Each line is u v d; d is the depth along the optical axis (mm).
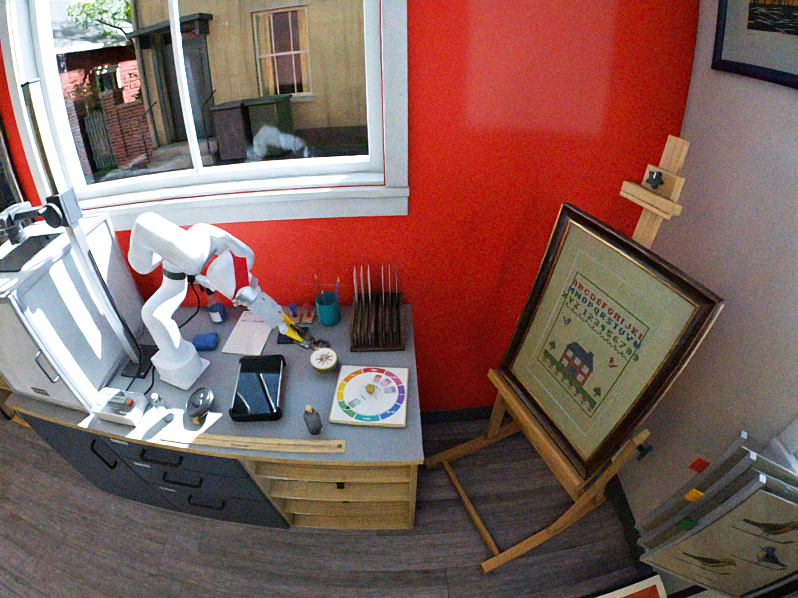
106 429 777
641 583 731
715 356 836
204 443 789
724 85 717
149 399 891
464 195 1080
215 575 1020
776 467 362
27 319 616
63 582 769
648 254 690
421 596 1019
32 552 816
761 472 362
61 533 964
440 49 845
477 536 1225
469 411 1689
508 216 1122
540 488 1388
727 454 433
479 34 822
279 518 1087
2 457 1170
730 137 739
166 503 1101
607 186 1067
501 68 873
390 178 1025
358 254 1183
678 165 626
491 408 1686
